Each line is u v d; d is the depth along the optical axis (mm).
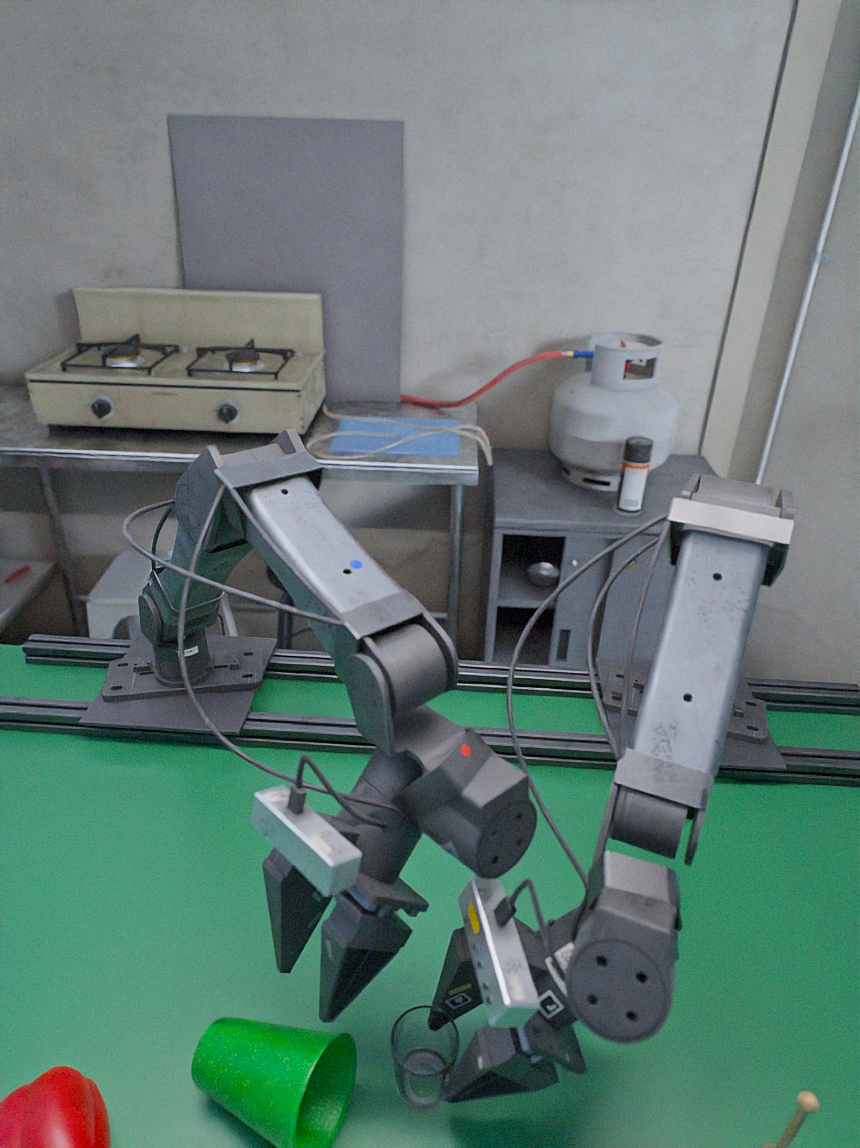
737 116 1756
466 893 533
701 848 797
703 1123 574
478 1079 550
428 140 1811
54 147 1858
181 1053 609
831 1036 632
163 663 919
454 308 2002
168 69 1765
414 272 1962
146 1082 590
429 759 517
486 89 1754
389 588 550
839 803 856
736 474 2163
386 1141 559
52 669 1031
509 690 575
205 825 807
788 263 1880
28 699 930
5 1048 609
